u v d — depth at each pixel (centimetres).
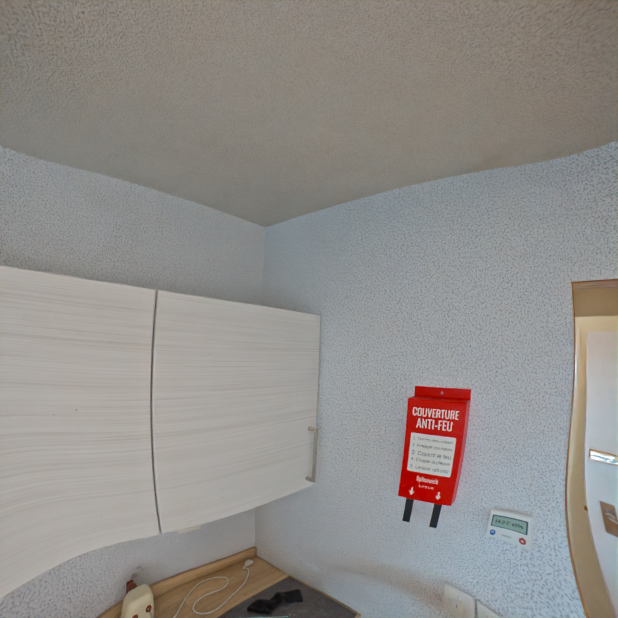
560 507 53.6
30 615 64.8
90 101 52.3
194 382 76.1
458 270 82.2
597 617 135.5
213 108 61.9
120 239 93.2
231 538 116.2
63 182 77.1
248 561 115.2
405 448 81.8
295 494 112.6
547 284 63.9
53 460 48.4
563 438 55.7
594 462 122.4
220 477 79.2
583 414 144.6
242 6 34.9
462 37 36.7
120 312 63.4
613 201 52.9
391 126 66.0
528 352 66.3
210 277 119.0
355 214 108.3
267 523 120.9
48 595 66.7
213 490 77.1
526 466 60.9
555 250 62.4
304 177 95.1
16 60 43.0
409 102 56.1
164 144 75.1
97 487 54.5
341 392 104.8
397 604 75.4
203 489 74.9
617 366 120.6
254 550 122.3
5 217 64.7
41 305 50.1
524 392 65.6
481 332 76.2
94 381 58.0
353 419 100.3
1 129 58.1
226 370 83.4
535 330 65.6
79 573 71.3
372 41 40.5
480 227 78.2
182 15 36.0
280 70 50.2
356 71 49.0
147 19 36.3
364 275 103.6
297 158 84.2
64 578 68.9
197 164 87.1
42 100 50.3
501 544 60.2
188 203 112.3
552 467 56.2
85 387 56.3
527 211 68.1
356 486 95.7
